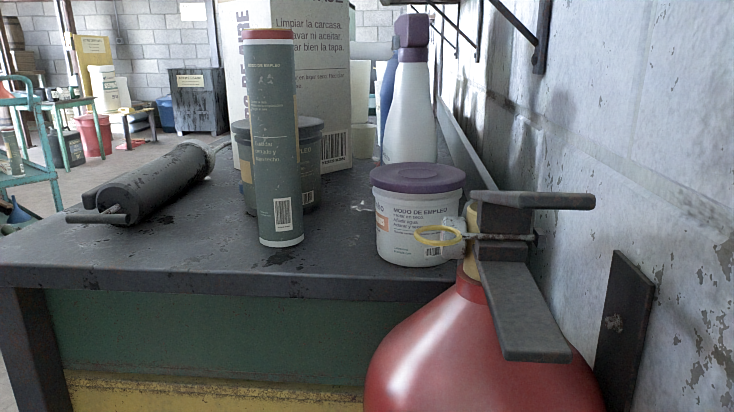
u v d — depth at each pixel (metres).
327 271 0.480
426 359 0.280
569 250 0.404
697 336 0.224
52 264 0.502
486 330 0.272
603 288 0.333
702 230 0.222
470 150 0.712
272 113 0.491
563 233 0.420
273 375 0.581
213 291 0.491
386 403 0.283
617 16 0.318
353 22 4.282
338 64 0.829
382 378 0.296
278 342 0.565
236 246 0.544
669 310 0.248
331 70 0.821
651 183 0.275
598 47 0.350
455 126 0.939
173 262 0.503
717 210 0.215
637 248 0.284
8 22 5.562
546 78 0.484
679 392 0.238
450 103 1.692
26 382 0.567
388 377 0.293
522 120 0.583
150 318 0.572
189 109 6.241
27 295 0.546
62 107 4.363
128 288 0.499
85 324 0.584
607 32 0.334
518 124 0.604
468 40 0.954
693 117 0.228
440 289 0.465
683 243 0.236
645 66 0.285
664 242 0.254
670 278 0.248
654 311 0.263
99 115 5.103
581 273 0.375
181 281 0.490
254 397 0.599
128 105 5.787
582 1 0.384
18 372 0.563
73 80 4.675
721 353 0.207
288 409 0.600
